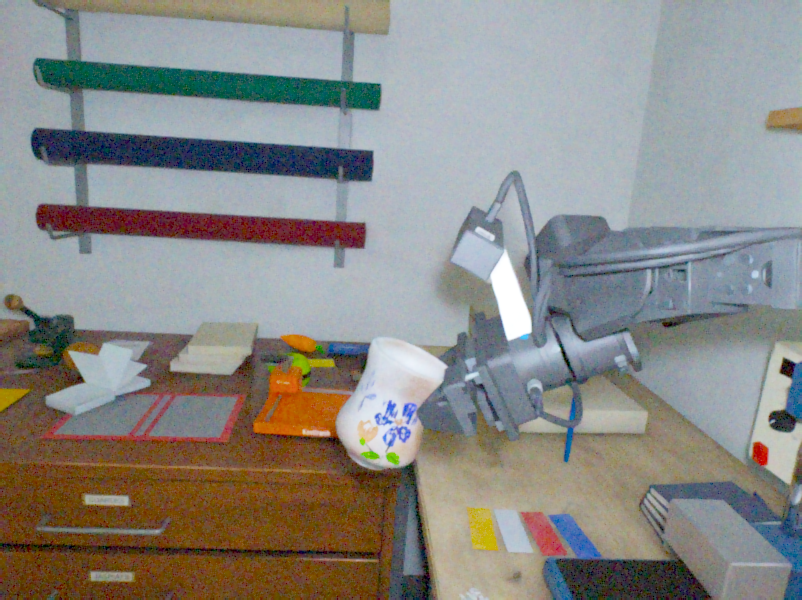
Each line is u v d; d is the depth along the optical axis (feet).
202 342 4.462
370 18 4.431
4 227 5.067
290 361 3.865
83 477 3.096
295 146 4.685
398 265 5.346
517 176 1.428
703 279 1.064
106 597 3.280
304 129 5.013
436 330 5.517
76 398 3.633
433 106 5.027
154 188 5.060
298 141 5.034
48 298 5.238
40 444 3.195
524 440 3.647
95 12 4.702
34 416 3.519
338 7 4.395
